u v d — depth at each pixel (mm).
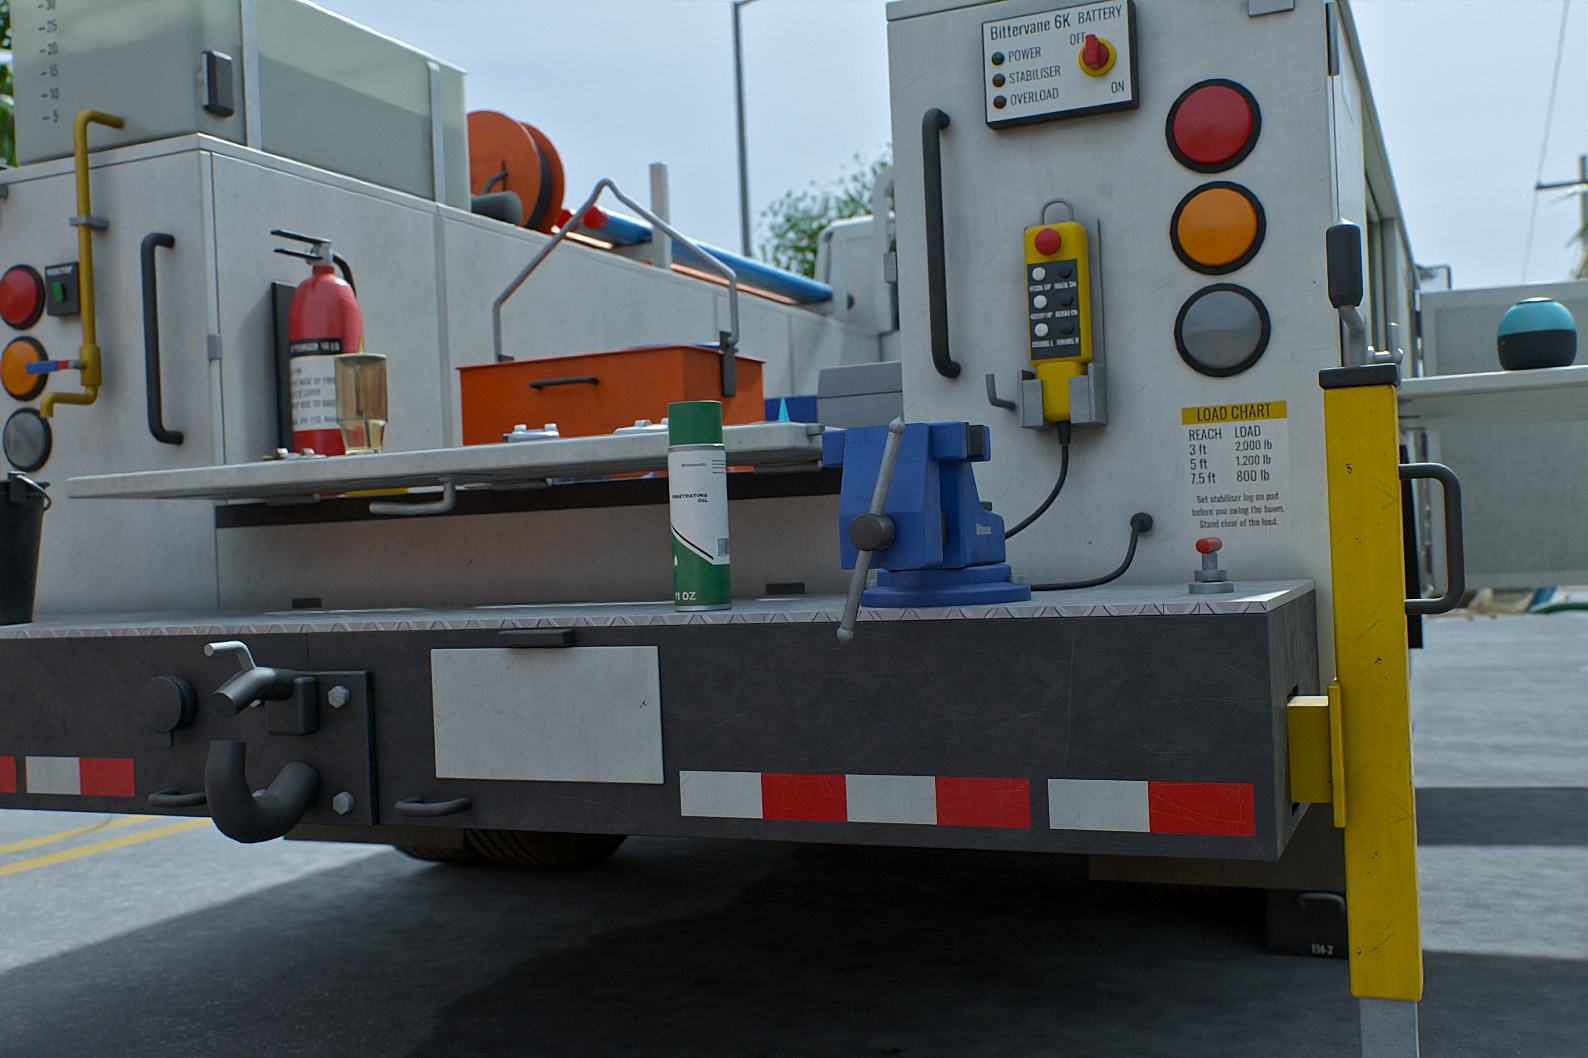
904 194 2150
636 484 2328
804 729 1678
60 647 2121
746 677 1705
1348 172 2193
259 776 1964
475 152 4032
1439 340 4917
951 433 1567
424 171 3327
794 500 2224
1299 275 1943
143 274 2633
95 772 2098
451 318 3301
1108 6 1998
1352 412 1596
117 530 2750
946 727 1614
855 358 5466
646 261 4704
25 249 2830
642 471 2224
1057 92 2026
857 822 1655
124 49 2792
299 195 2885
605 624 1776
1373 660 1592
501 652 1829
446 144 3403
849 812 1658
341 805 1897
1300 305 1943
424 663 1878
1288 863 2669
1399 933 1586
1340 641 1605
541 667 1807
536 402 2866
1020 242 2085
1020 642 1581
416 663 1883
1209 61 1983
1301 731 1612
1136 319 2025
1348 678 1602
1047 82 2031
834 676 1663
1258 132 1955
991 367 2104
